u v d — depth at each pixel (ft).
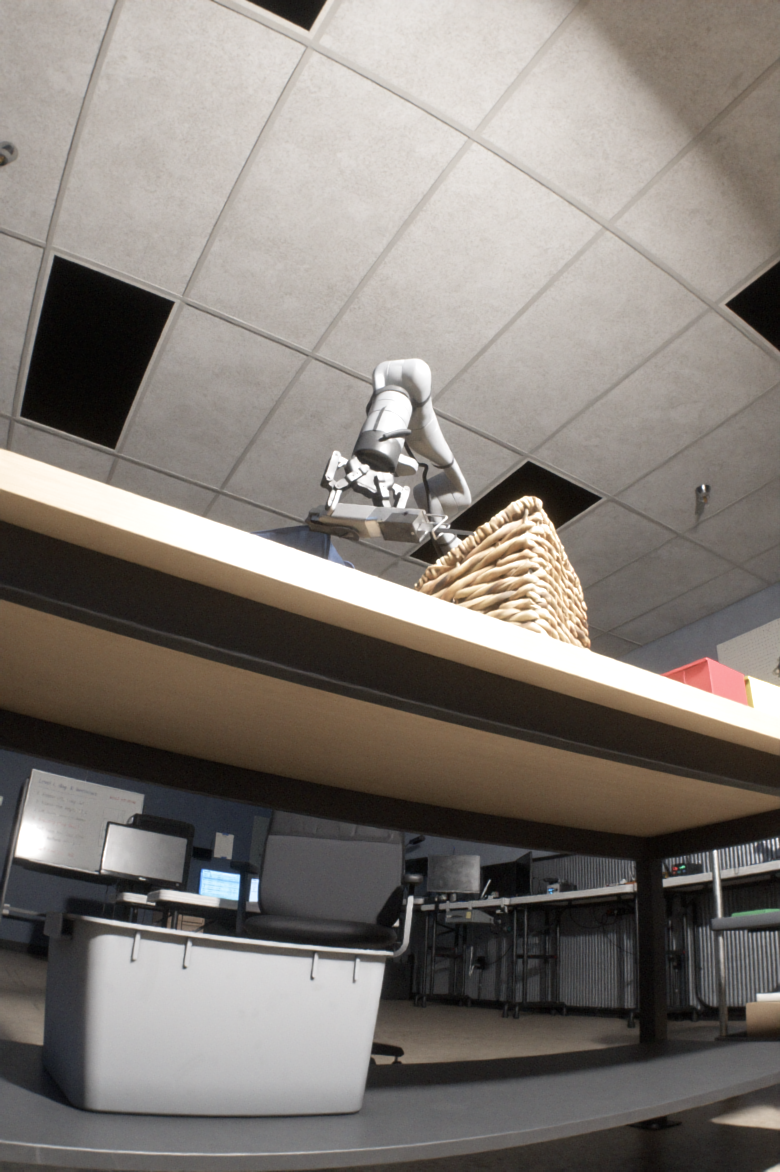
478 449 11.719
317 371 10.375
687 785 4.029
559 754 3.514
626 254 8.156
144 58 6.229
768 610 14.744
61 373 10.506
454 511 4.815
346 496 13.107
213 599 2.152
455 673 2.527
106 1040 1.984
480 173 7.392
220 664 2.714
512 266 8.507
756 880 12.554
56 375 10.545
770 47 5.585
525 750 3.474
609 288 8.649
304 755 3.777
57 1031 2.234
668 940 13.581
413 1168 3.601
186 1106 2.033
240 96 6.664
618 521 13.223
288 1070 2.265
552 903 16.508
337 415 11.205
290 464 12.367
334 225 8.140
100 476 12.906
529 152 7.095
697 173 7.035
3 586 1.825
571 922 16.855
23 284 8.939
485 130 6.909
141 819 13.621
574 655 2.646
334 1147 1.865
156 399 11.023
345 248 8.435
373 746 3.542
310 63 6.325
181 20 5.878
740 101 6.164
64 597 1.906
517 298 8.949
